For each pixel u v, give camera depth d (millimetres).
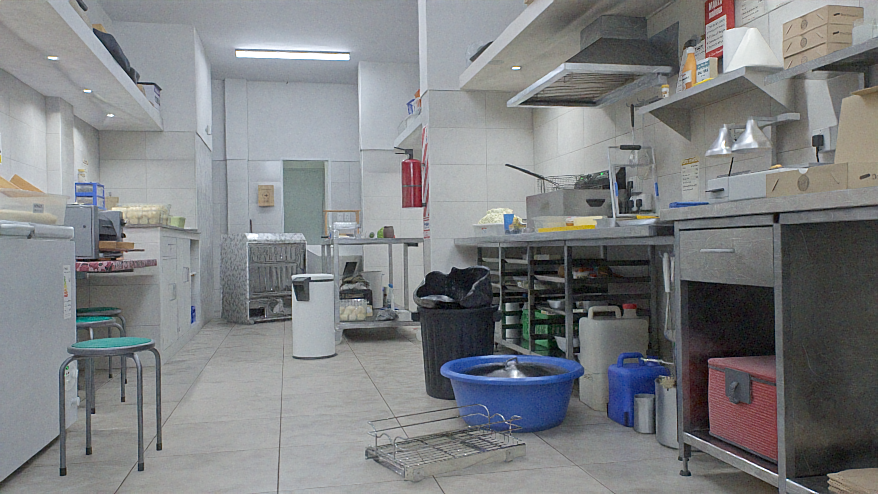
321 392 3886
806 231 1929
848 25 2296
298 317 5082
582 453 2666
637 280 3650
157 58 6994
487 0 5460
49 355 2848
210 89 8463
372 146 8535
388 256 8579
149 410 3526
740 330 2447
